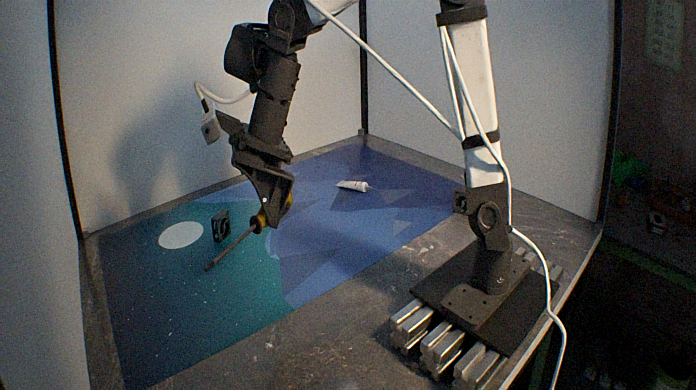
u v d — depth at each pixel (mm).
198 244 862
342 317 653
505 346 497
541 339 640
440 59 1170
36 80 492
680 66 1129
